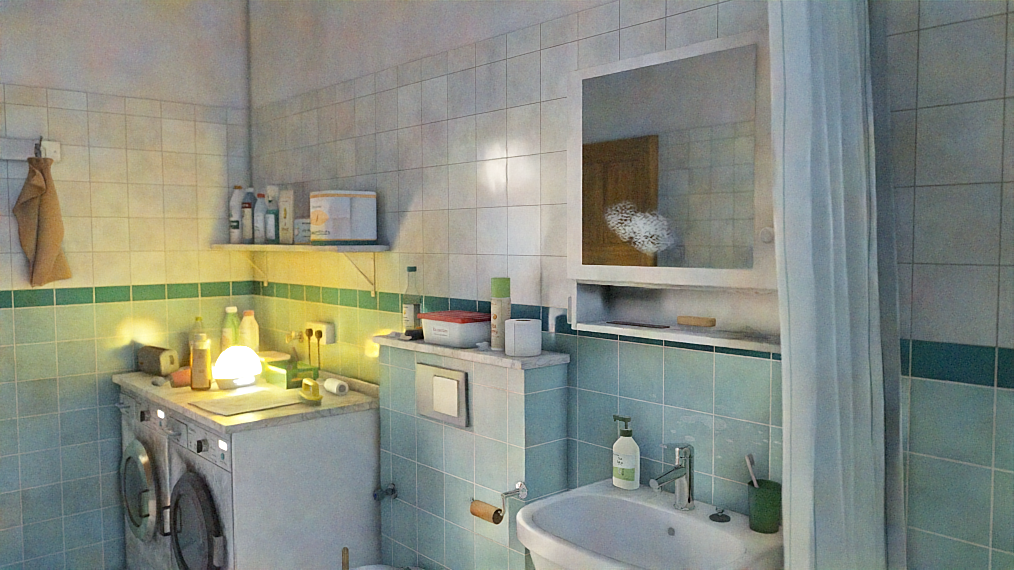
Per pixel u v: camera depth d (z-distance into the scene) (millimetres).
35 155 3147
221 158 3714
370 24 2967
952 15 1459
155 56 3506
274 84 3594
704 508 1868
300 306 3475
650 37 1981
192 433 2792
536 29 2287
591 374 2180
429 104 2694
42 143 3204
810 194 1292
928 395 1518
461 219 2588
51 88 3240
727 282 1658
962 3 1446
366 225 2882
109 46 3379
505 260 2431
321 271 3318
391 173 2888
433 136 2685
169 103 3547
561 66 2217
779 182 1329
